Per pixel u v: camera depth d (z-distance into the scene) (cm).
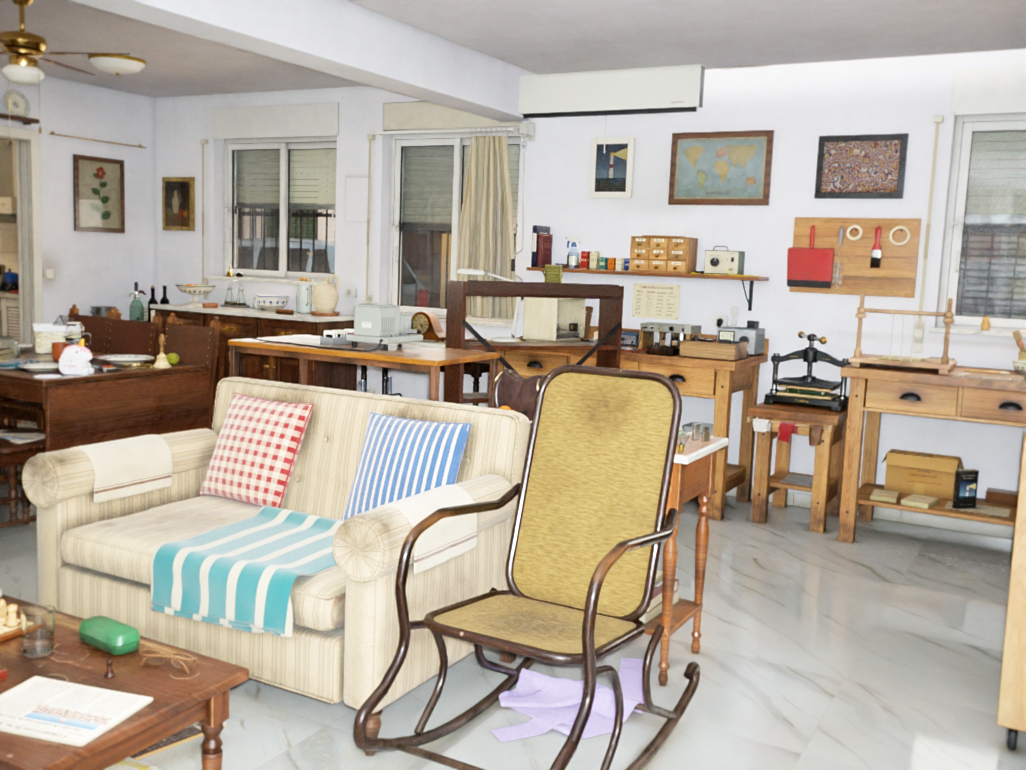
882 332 544.5
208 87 733.5
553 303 582.4
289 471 352.9
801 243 559.6
